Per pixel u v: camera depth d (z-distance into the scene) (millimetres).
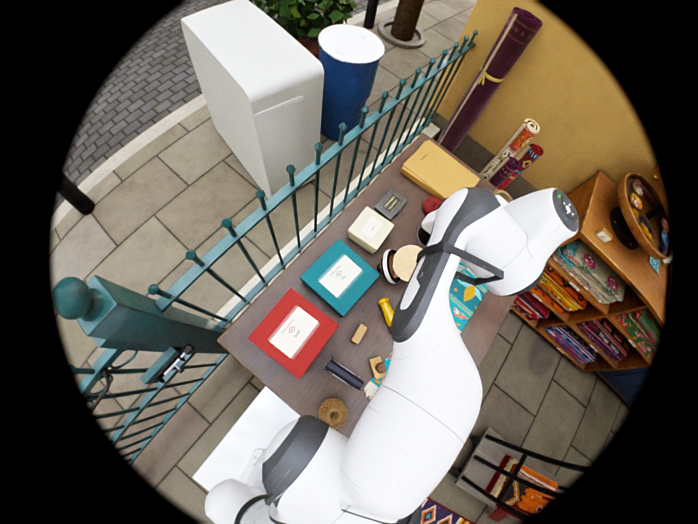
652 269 1069
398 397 267
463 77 1357
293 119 1280
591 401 1731
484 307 966
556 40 950
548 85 1120
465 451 1496
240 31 1138
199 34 1095
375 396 292
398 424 248
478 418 1575
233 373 1438
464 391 265
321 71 1150
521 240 361
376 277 876
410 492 222
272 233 842
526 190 1609
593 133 1130
